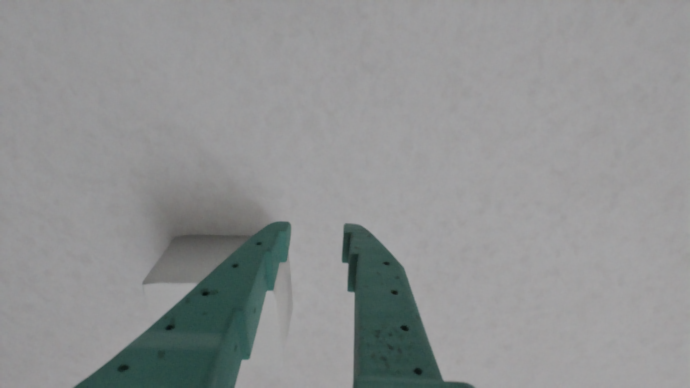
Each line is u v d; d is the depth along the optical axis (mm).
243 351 83
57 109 185
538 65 171
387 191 206
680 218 212
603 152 192
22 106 185
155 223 219
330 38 167
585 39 166
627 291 240
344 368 284
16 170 203
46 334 270
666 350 268
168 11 162
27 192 210
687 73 172
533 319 254
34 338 272
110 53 172
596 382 288
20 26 166
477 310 251
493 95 179
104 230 222
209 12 162
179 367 62
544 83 175
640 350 269
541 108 181
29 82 179
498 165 197
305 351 275
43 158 199
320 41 168
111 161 199
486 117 184
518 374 284
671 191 203
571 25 163
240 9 162
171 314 73
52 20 165
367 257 93
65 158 199
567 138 189
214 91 180
